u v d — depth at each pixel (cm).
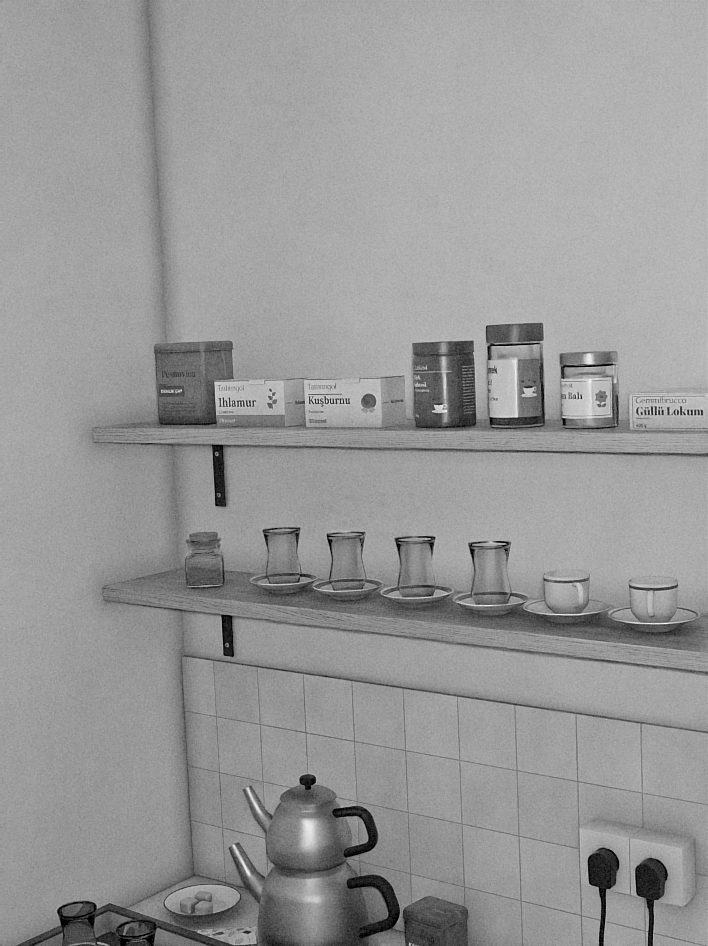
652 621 175.6
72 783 224.5
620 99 183.7
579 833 193.5
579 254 189.8
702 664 163.7
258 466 229.3
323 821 208.0
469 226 199.8
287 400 203.6
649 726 189.9
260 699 233.2
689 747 186.7
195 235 232.1
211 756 241.7
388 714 217.1
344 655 222.7
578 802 198.0
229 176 226.2
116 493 230.4
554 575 187.4
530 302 195.2
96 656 227.9
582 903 199.5
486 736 206.3
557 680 199.3
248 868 218.5
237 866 219.0
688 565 185.1
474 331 201.3
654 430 167.8
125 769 233.9
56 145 218.1
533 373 180.1
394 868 219.7
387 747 217.9
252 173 223.2
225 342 219.5
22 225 213.1
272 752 232.8
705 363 180.6
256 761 235.3
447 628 185.2
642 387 186.3
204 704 241.3
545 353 194.6
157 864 240.7
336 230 214.3
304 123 215.8
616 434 167.1
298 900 206.7
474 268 200.1
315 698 225.8
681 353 182.4
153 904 235.3
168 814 242.5
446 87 199.6
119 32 228.0
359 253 212.1
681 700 187.9
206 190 229.5
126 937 199.1
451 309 203.2
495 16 193.6
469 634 183.2
